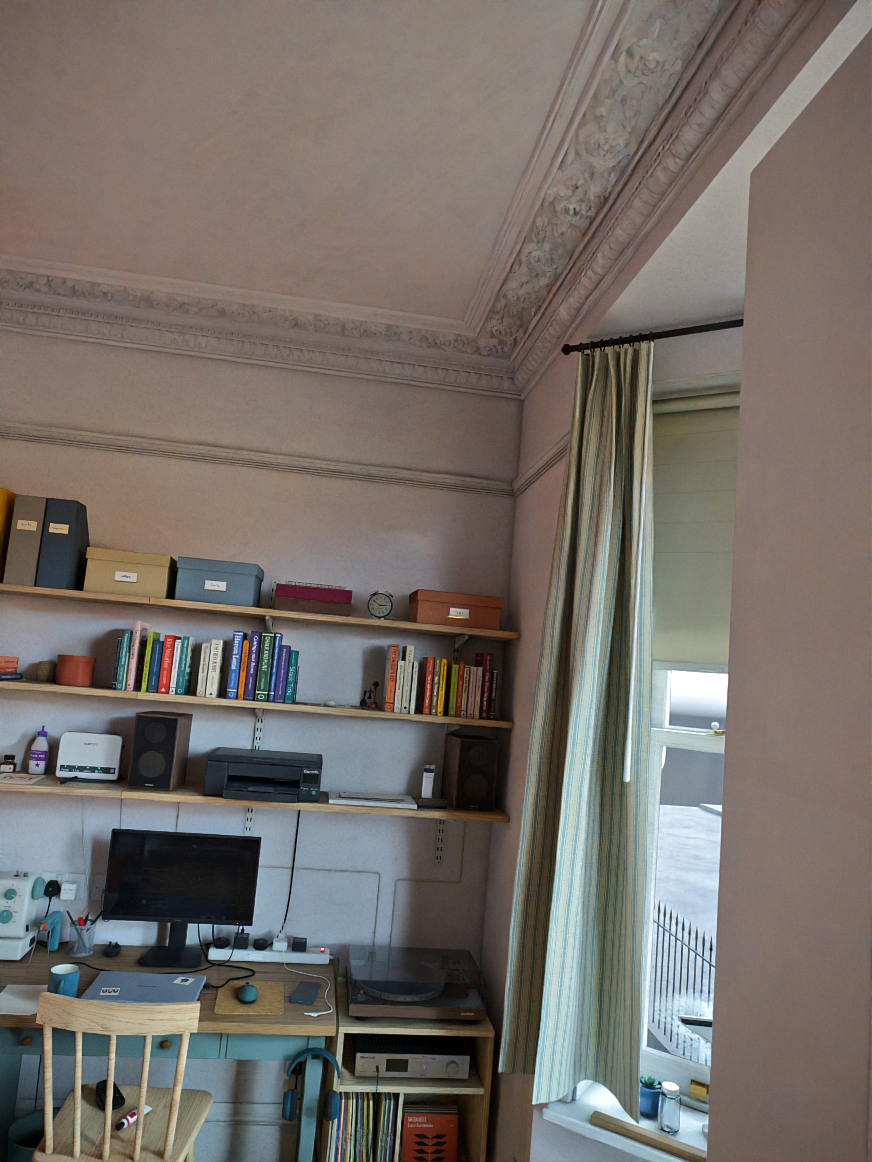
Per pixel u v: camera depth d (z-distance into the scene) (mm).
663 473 2368
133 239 2508
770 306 363
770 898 316
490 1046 2523
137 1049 2240
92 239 2530
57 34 1692
